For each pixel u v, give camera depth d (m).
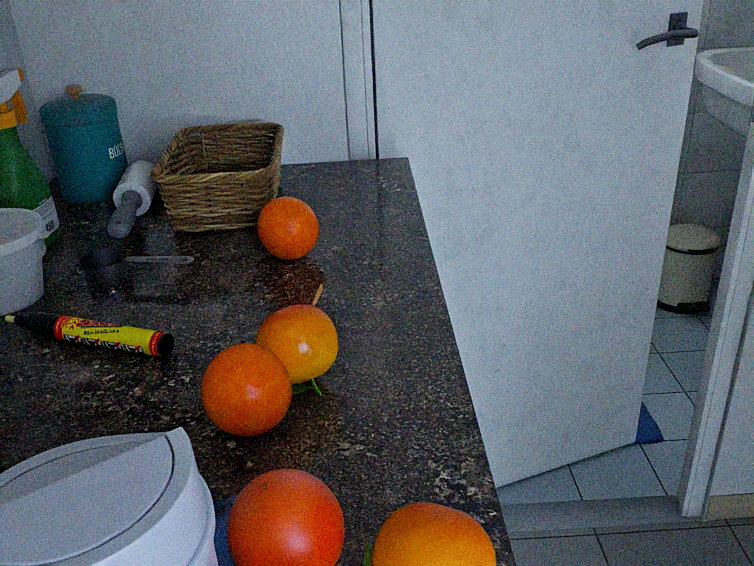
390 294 0.858
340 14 1.184
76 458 0.418
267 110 1.239
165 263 0.896
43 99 1.220
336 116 1.247
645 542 1.676
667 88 1.492
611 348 1.762
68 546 0.330
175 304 0.864
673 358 2.287
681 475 1.746
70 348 0.792
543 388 1.737
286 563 0.464
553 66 1.374
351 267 0.924
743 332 1.491
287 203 0.912
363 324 0.803
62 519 0.344
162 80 1.211
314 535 0.469
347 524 0.555
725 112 1.860
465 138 1.371
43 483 0.391
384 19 1.219
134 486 0.361
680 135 1.557
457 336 1.572
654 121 1.516
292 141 1.265
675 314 2.507
